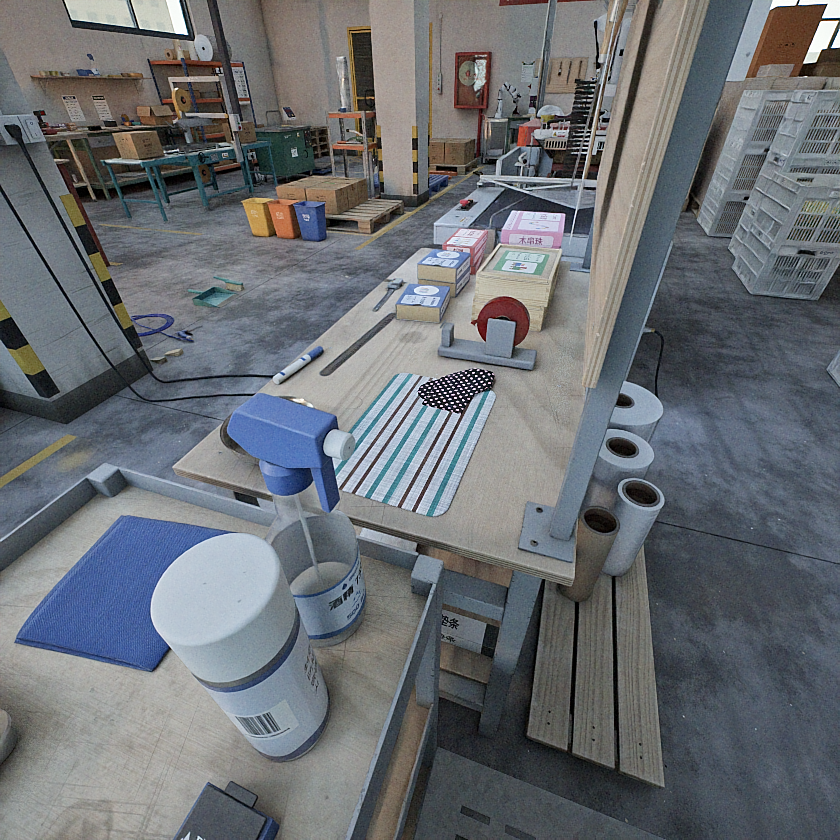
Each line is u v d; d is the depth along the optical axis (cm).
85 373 197.8
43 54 548.2
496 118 803.5
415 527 55.8
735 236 384.0
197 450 68.0
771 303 297.2
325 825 29.6
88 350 197.1
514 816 56.3
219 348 250.7
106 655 38.2
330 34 856.2
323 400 78.8
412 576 41.5
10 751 32.7
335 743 33.3
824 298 303.5
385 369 87.3
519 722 101.8
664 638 117.1
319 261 376.8
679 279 335.5
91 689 36.4
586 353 38.8
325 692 33.3
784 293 303.0
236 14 813.5
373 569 45.4
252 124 605.3
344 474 63.3
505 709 103.9
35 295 173.1
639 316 34.7
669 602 125.2
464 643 95.4
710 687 107.4
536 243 116.6
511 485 61.6
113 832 29.4
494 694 83.6
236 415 26.6
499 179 231.1
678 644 115.8
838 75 436.0
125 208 496.4
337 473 63.4
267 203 415.6
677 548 139.9
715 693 106.4
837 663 111.7
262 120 928.8
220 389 216.2
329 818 29.9
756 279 303.7
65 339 186.9
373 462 65.3
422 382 83.0
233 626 20.7
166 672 37.5
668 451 177.2
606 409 40.6
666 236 30.8
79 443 183.7
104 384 207.2
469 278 126.6
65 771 32.1
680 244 410.1
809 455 174.7
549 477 62.8
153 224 485.7
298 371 87.0
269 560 23.5
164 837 29.2
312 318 282.8
